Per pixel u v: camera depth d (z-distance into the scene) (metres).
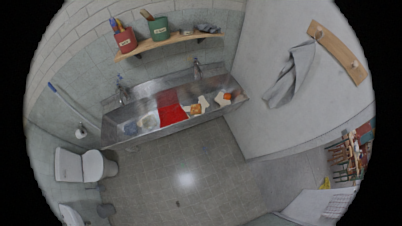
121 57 0.387
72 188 0.474
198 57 0.727
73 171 0.568
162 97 0.799
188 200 1.038
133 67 0.580
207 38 0.605
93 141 1.015
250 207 0.952
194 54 0.691
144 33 0.429
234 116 1.259
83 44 0.269
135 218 0.832
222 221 0.882
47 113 0.299
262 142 0.859
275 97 0.509
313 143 0.351
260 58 0.581
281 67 0.458
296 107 0.447
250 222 0.814
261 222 0.720
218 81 0.888
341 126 0.180
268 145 0.782
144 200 0.994
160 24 0.349
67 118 0.517
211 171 1.222
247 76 0.789
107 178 1.067
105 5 0.186
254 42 0.558
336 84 0.182
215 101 0.923
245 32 0.580
